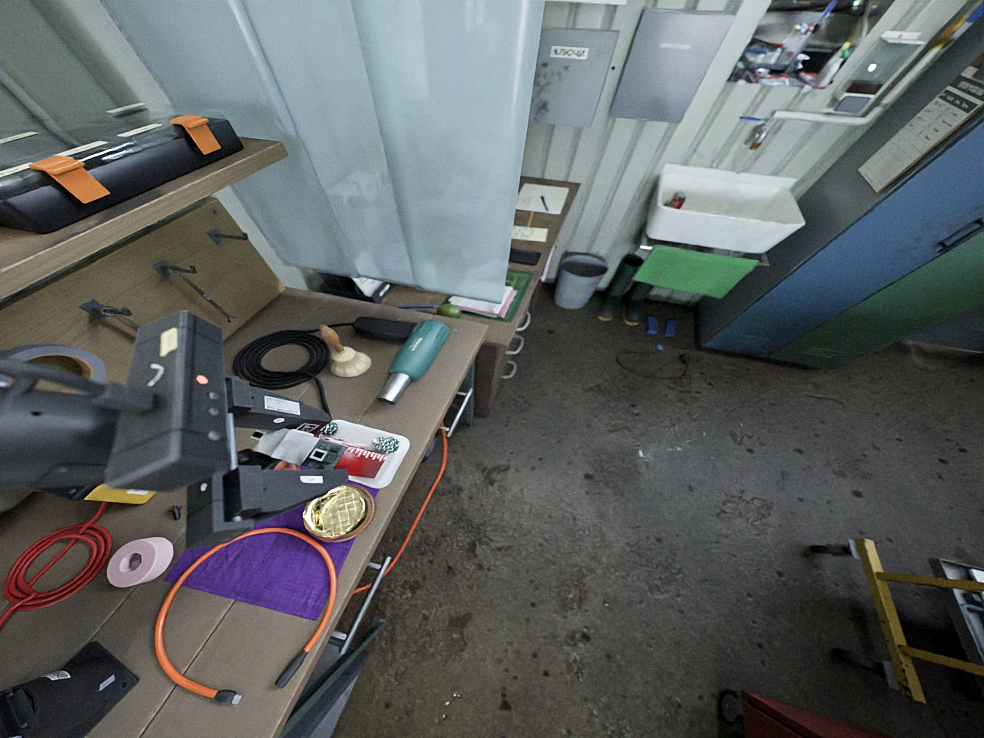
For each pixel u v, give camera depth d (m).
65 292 0.483
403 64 0.724
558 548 1.227
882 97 1.103
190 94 0.563
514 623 1.087
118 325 0.557
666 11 0.987
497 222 1.296
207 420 0.154
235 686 0.401
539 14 1.131
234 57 0.597
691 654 1.046
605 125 1.361
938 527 1.295
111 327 0.549
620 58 1.171
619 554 1.218
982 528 1.295
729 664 1.033
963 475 1.430
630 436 1.519
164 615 0.439
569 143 1.451
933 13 0.929
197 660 0.415
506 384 1.690
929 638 1.081
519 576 1.170
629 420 1.571
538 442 1.492
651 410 1.608
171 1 0.496
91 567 0.472
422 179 1.380
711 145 1.328
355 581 0.478
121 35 0.461
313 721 0.659
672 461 1.446
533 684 0.997
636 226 1.715
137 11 0.473
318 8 0.711
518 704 0.970
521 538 1.246
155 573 0.455
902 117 1.043
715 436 1.526
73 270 0.487
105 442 0.162
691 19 0.982
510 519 1.287
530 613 1.104
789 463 1.450
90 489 0.443
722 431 1.543
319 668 0.986
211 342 0.195
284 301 0.840
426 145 1.234
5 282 0.282
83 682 0.370
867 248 1.134
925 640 1.078
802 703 0.981
